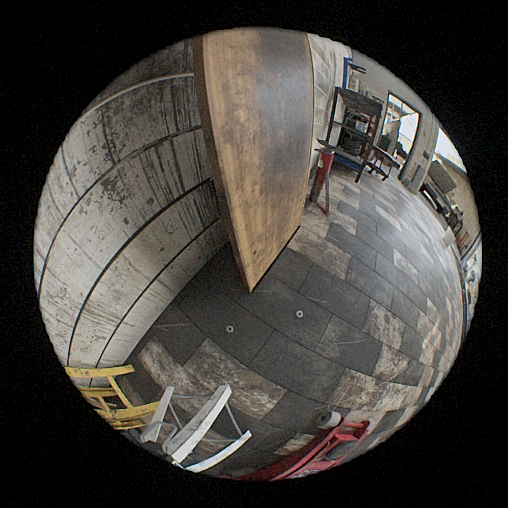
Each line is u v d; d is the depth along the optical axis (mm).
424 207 1278
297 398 256
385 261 529
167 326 369
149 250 265
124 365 238
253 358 338
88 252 119
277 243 460
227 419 207
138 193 181
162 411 116
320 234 603
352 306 419
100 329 158
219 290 453
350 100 579
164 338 344
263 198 261
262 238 341
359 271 499
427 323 291
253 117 132
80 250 99
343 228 635
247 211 237
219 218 443
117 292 209
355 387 244
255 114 131
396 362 249
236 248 267
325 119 699
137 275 256
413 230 722
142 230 227
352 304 424
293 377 301
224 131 117
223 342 361
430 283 429
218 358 332
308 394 261
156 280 321
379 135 1405
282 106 153
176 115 140
